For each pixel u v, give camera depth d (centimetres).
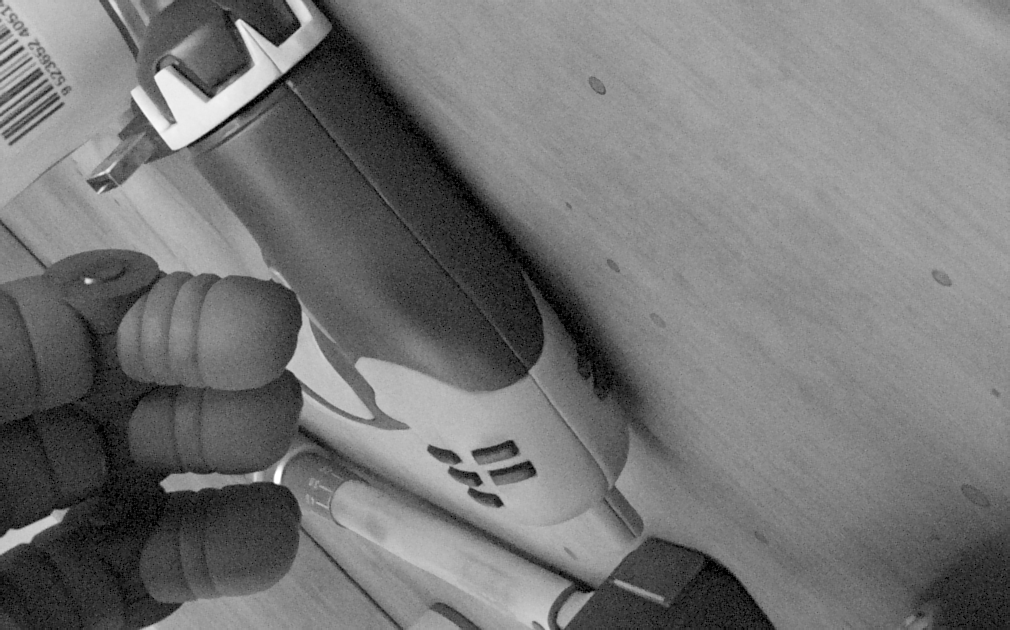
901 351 16.1
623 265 20.2
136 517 17.1
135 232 48.5
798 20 13.3
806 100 14.1
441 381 21.2
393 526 41.2
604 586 27.8
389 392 22.0
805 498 21.1
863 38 12.8
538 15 17.0
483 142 20.9
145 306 15.5
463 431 21.6
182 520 17.1
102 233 54.1
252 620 69.1
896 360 16.3
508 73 18.7
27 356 14.9
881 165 13.9
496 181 21.5
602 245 20.2
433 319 20.9
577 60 17.0
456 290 20.9
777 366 18.7
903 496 18.6
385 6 20.1
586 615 27.3
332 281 21.0
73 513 17.5
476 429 21.5
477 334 21.0
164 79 20.2
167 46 20.3
